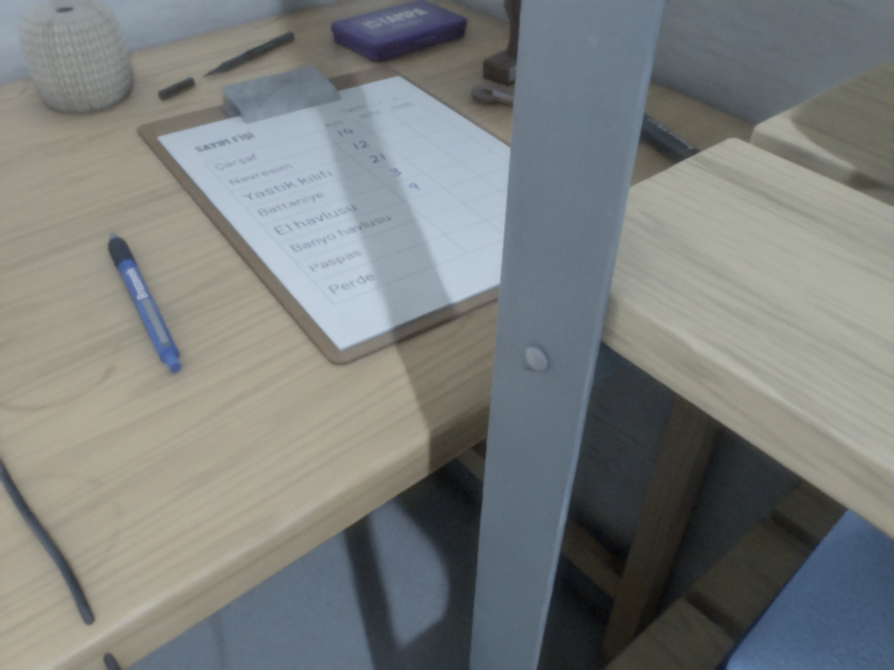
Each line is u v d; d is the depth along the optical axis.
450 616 1.131
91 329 0.426
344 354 0.411
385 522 1.251
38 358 0.408
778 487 0.787
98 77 0.606
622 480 0.980
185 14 0.745
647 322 0.193
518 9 0.653
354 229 0.496
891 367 0.179
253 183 0.536
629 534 1.016
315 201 0.520
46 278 0.460
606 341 0.207
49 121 0.612
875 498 0.163
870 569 0.350
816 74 0.586
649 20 0.152
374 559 1.199
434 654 1.087
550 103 0.182
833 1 0.555
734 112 0.652
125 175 0.551
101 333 0.424
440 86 0.675
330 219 0.504
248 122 0.603
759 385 0.175
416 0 0.843
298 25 0.779
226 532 0.331
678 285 0.200
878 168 0.250
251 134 0.590
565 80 0.175
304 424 0.378
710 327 0.188
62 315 0.435
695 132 0.622
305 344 0.421
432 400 0.392
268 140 0.583
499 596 0.313
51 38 0.579
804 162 0.263
